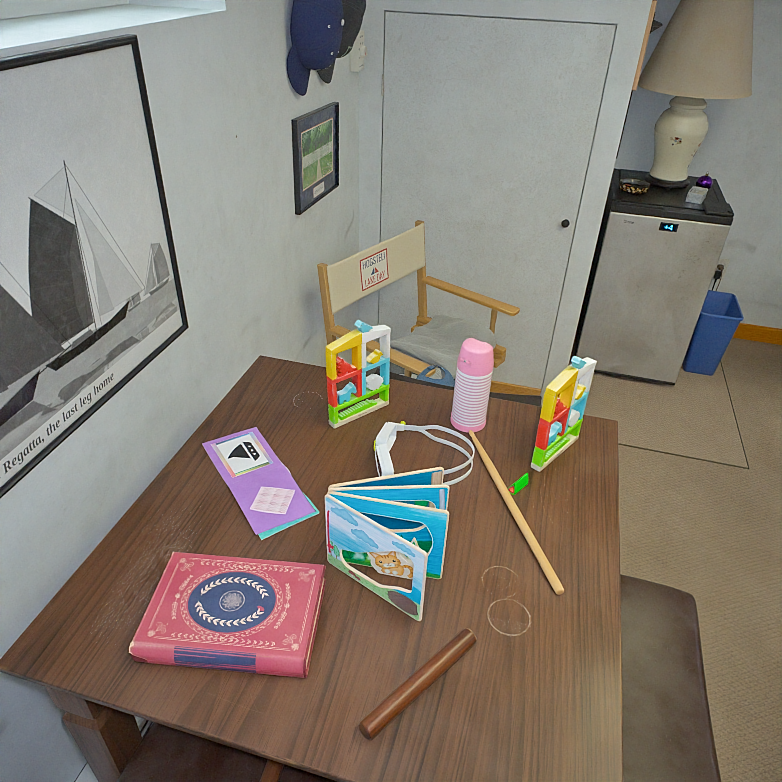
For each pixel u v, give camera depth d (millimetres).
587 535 1068
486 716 815
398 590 917
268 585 928
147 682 839
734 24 2326
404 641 898
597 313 2853
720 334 2928
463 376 1212
